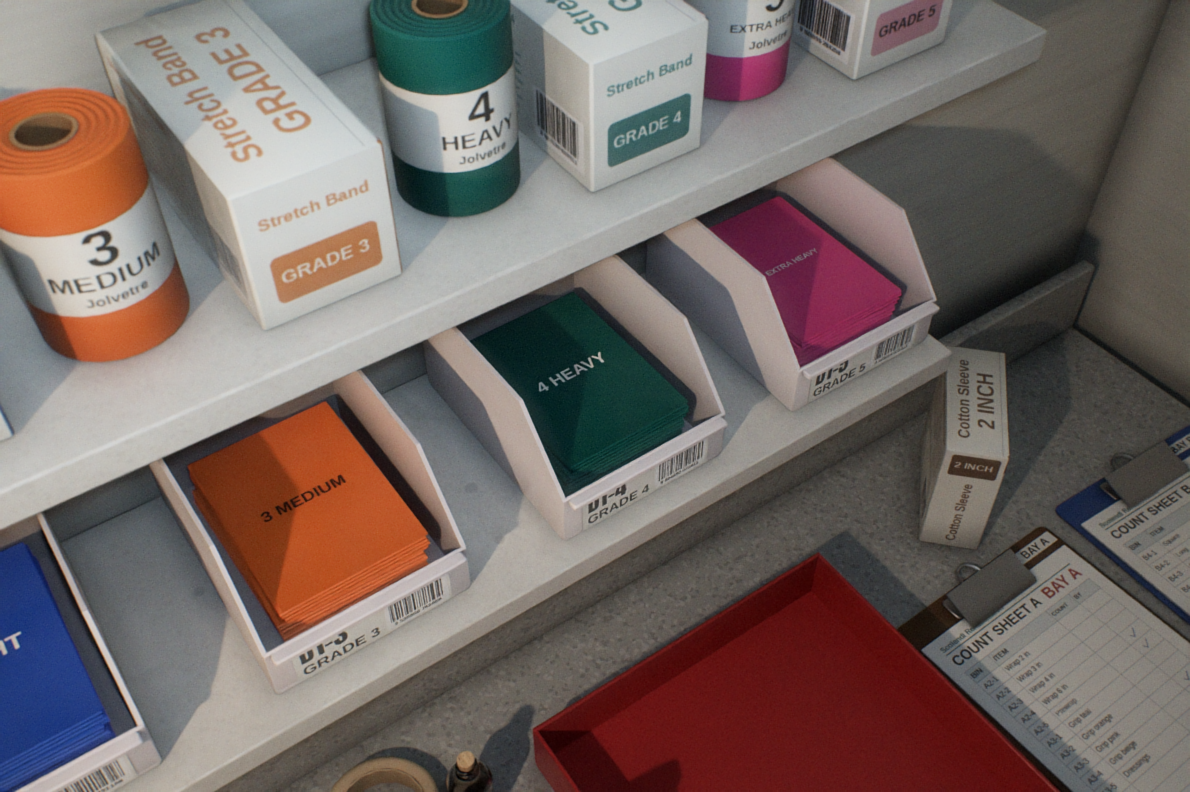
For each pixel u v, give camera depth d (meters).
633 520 0.861
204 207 0.582
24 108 0.535
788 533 1.325
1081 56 1.247
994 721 1.168
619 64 0.617
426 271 0.620
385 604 0.763
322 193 0.559
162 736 0.751
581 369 0.898
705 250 0.938
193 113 0.576
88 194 0.515
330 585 0.769
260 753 0.752
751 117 0.712
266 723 0.756
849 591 1.203
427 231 0.642
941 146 1.199
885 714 1.172
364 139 0.561
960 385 1.268
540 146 0.691
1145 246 1.434
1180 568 1.285
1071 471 1.383
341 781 1.109
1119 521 1.327
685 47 0.637
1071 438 1.417
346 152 0.555
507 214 0.651
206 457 0.843
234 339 0.586
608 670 1.211
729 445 0.909
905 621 1.248
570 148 0.661
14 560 0.786
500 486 0.883
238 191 0.535
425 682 1.162
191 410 0.556
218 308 0.602
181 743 0.748
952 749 1.147
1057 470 1.384
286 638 0.780
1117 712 1.172
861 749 1.147
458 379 0.890
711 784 1.124
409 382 0.957
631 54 0.618
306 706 0.764
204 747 0.746
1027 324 1.461
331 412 0.871
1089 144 1.370
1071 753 1.143
